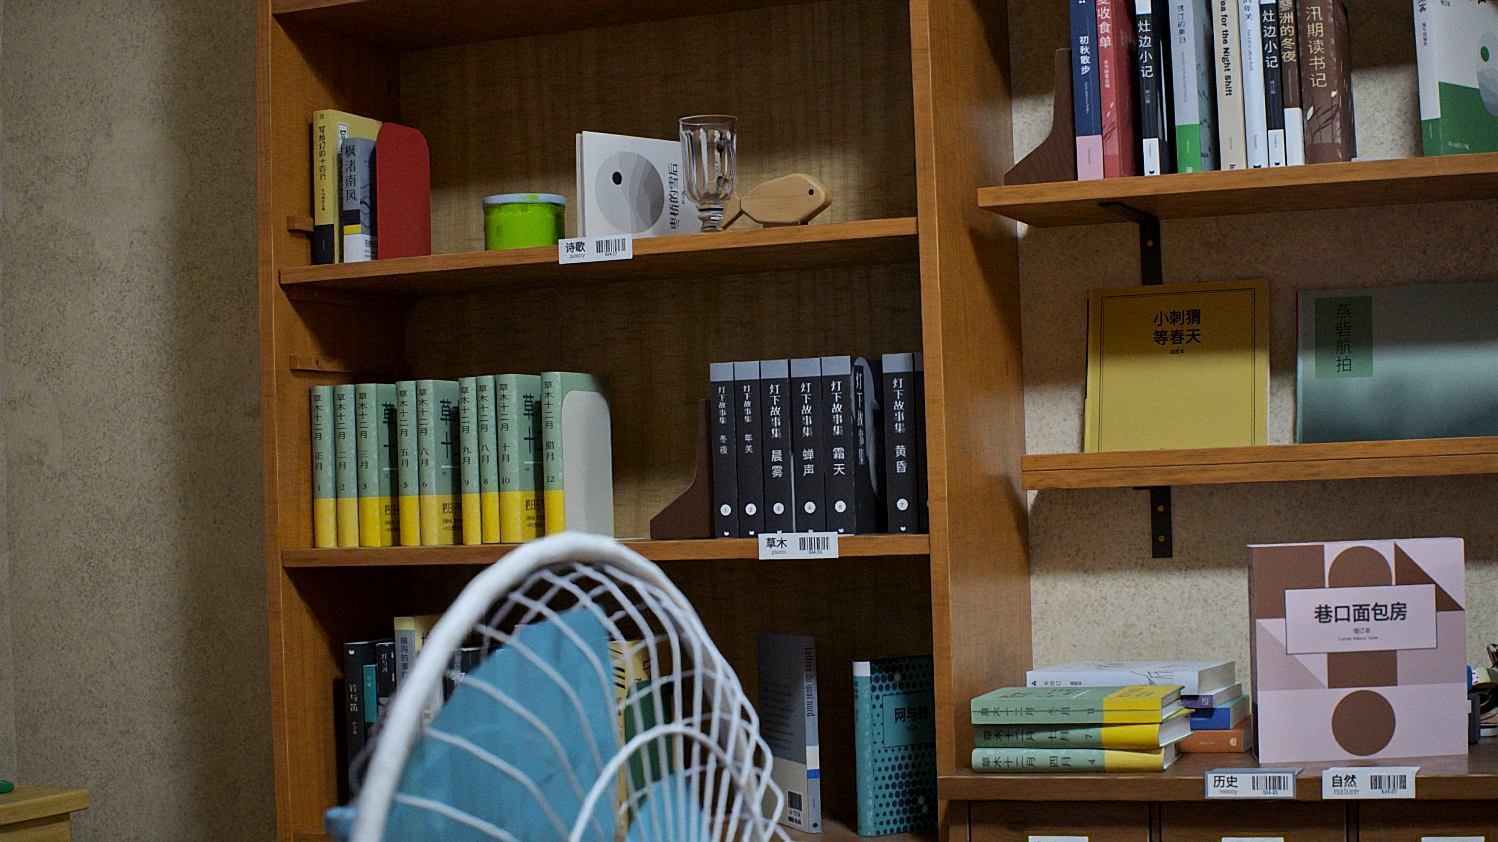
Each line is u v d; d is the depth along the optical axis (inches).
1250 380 97.56
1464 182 89.72
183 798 119.21
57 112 122.97
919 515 95.31
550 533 101.07
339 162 106.20
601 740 99.90
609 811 99.79
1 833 98.50
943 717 91.81
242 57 118.50
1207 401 98.04
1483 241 95.64
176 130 119.96
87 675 121.61
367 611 109.91
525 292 111.80
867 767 97.36
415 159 107.42
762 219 101.06
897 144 105.00
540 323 111.48
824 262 103.21
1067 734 87.66
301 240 105.91
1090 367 100.41
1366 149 97.53
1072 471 97.90
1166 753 88.21
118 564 120.91
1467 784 81.12
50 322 122.85
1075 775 86.80
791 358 106.73
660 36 109.40
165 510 119.81
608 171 102.29
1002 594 98.55
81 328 122.05
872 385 98.46
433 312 113.65
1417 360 95.31
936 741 91.91
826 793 105.79
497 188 112.46
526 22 108.65
